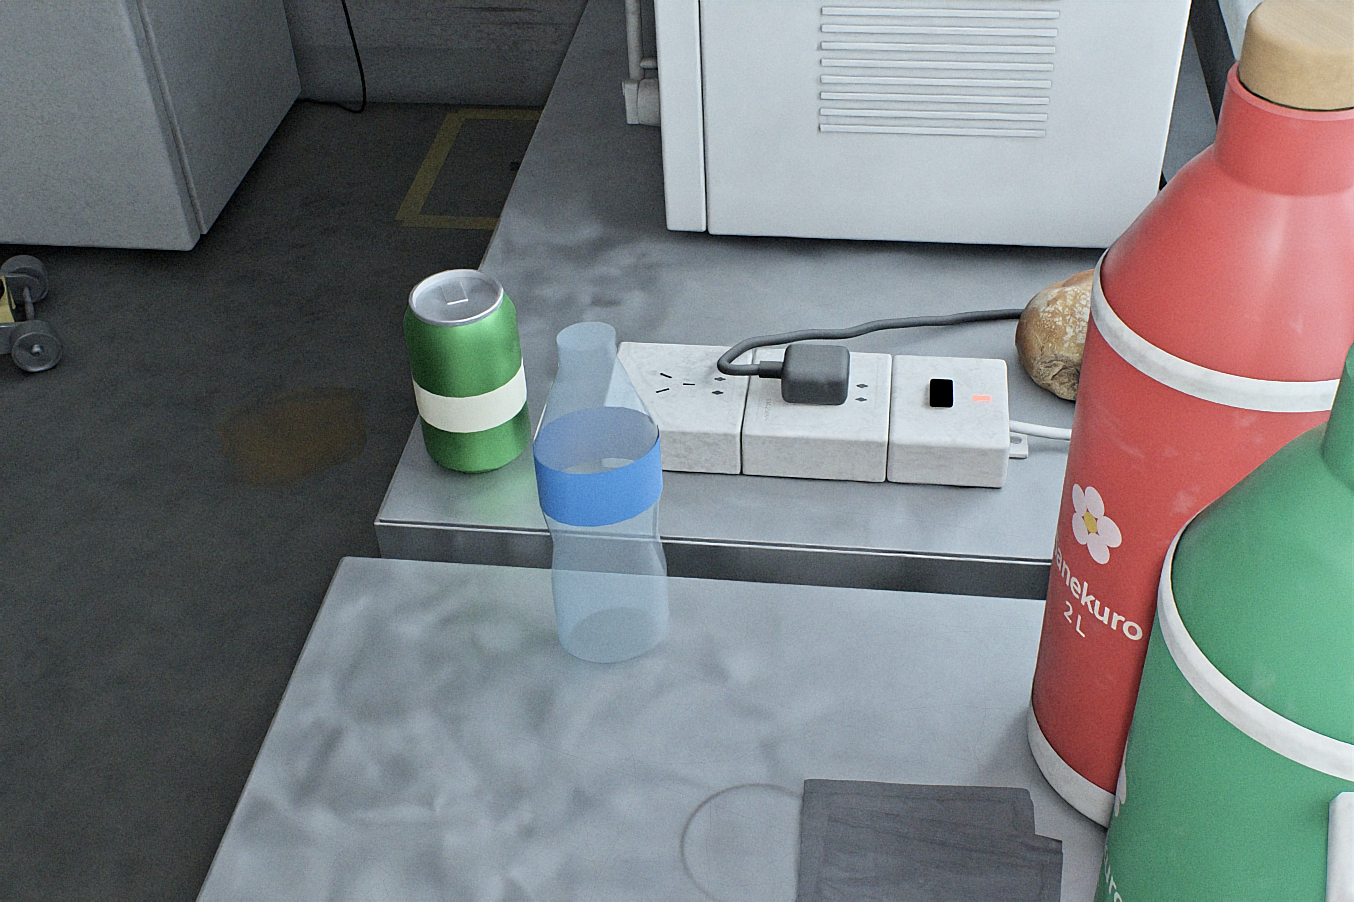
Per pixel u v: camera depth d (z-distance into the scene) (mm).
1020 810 760
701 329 1079
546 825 768
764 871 742
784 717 813
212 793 1862
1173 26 1001
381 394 2442
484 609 882
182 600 2112
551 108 1332
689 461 957
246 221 2853
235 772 1885
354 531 2204
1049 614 730
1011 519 921
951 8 1012
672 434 945
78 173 2628
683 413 953
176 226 2671
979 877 730
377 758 804
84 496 2285
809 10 1026
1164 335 586
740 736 805
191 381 2488
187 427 2399
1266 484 468
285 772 799
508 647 859
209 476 2308
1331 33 535
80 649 2051
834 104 1066
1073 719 727
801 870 739
